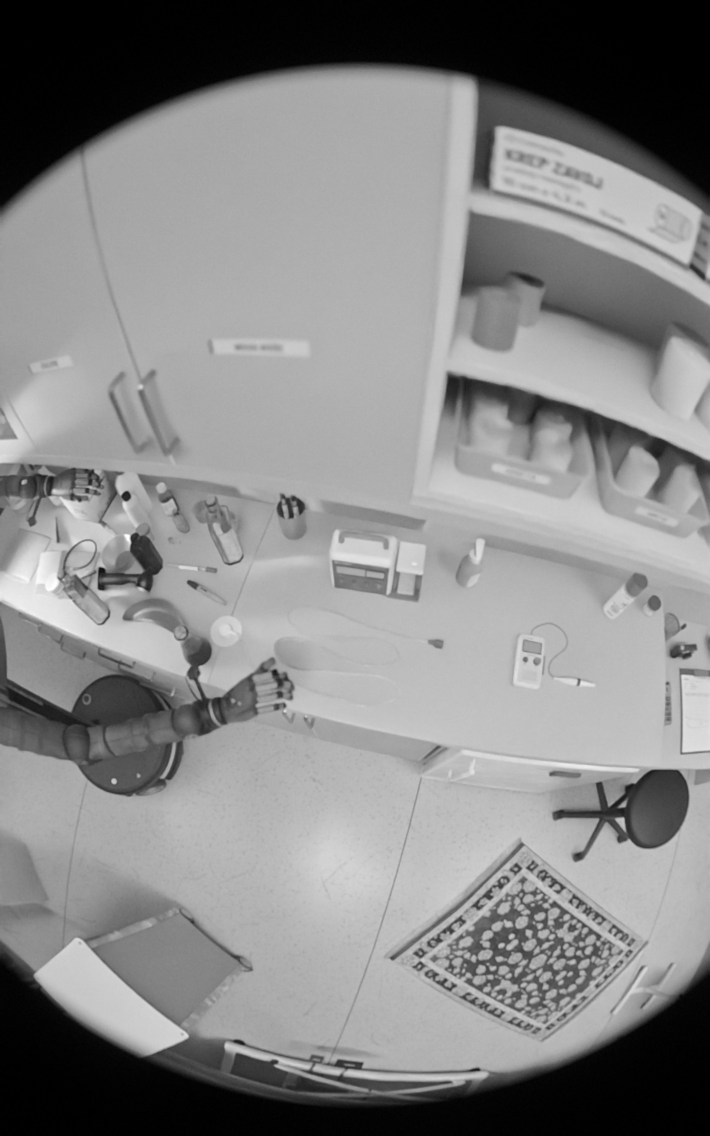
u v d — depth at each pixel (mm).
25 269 317
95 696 1627
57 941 1150
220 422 586
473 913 1429
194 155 216
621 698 1003
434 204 263
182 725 804
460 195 258
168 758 1597
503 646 1081
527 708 1004
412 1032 1083
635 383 472
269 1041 1026
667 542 611
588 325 548
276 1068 900
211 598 1127
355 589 1124
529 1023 1030
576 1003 1052
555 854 1545
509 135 203
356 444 574
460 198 261
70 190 216
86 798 1629
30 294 364
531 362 469
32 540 1242
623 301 505
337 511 1249
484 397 641
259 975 1264
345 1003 1197
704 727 1070
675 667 1185
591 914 1350
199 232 314
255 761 1782
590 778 1118
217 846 1586
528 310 488
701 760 1021
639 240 263
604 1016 940
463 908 1445
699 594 1123
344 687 1036
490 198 273
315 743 1826
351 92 149
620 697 1004
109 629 1096
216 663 1060
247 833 1624
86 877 1416
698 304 424
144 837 1572
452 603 1138
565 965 1214
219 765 1766
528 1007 1098
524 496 644
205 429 604
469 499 640
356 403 511
